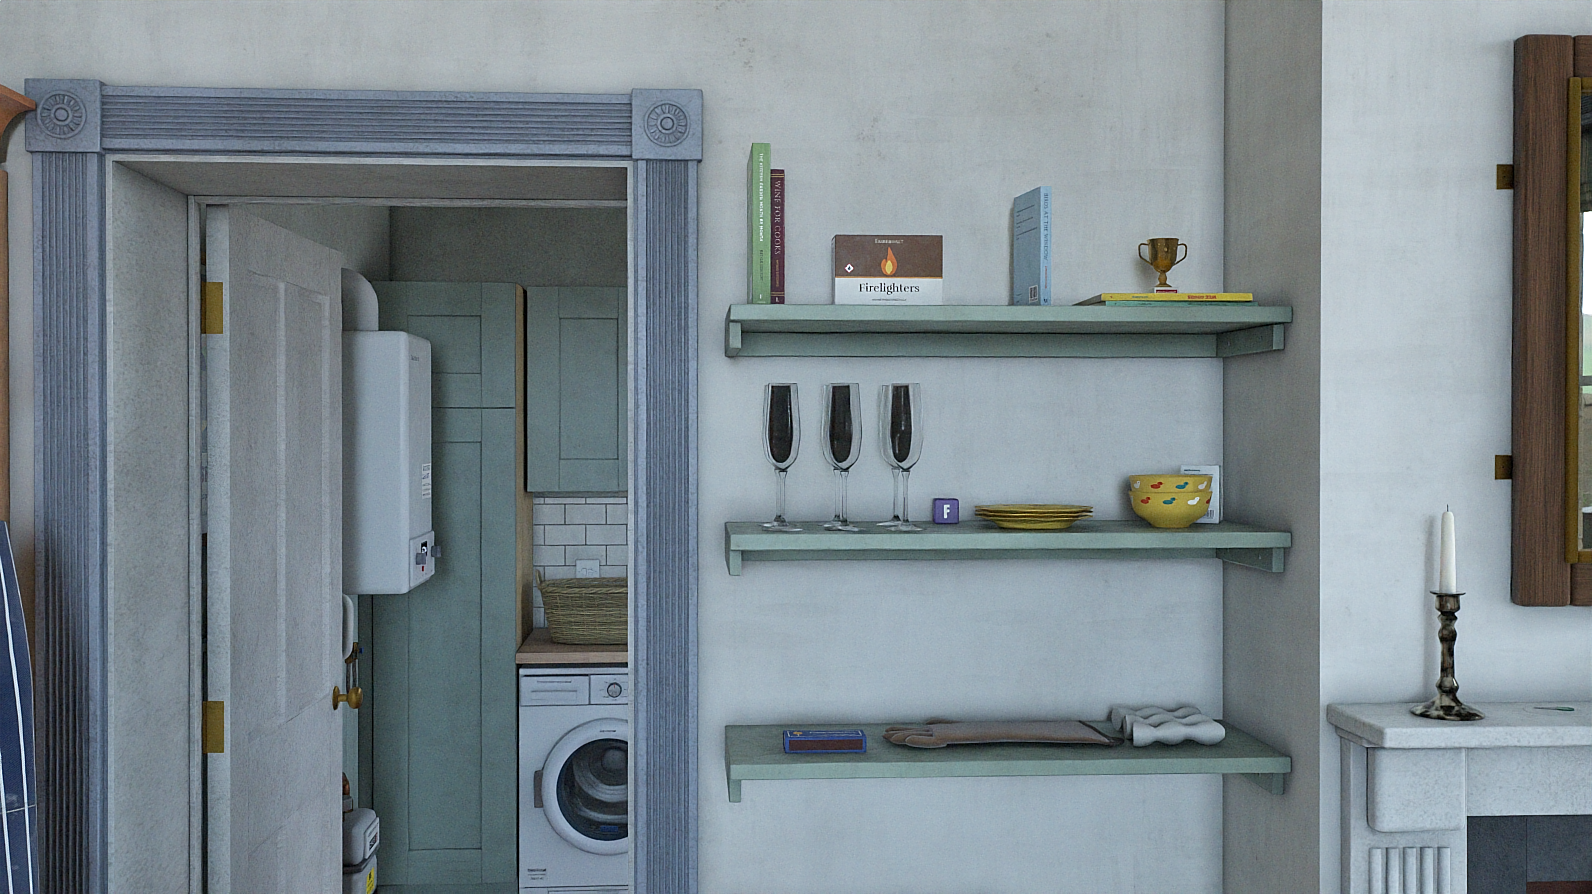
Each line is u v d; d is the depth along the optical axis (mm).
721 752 2550
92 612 2460
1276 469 2365
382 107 2487
